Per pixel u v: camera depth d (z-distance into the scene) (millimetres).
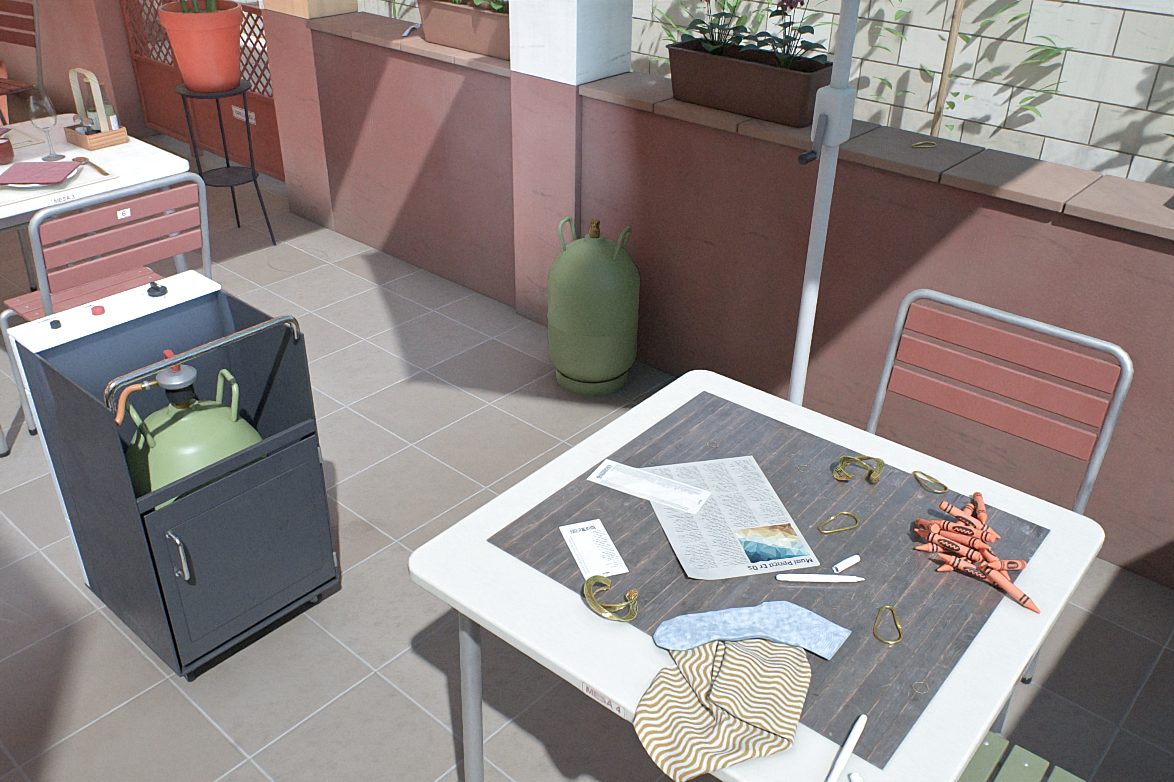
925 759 1226
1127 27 4442
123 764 2099
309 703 2245
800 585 1488
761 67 2882
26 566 2623
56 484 2281
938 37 5003
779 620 1412
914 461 1773
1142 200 2423
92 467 2052
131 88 5648
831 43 5390
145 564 2058
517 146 3566
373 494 2909
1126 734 2201
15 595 2529
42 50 5998
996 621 1433
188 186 2734
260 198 4356
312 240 4521
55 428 2124
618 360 3327
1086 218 2387
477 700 1675
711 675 1323
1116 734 2201
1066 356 1988
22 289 4047
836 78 2171
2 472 2977
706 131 3042
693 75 3055
